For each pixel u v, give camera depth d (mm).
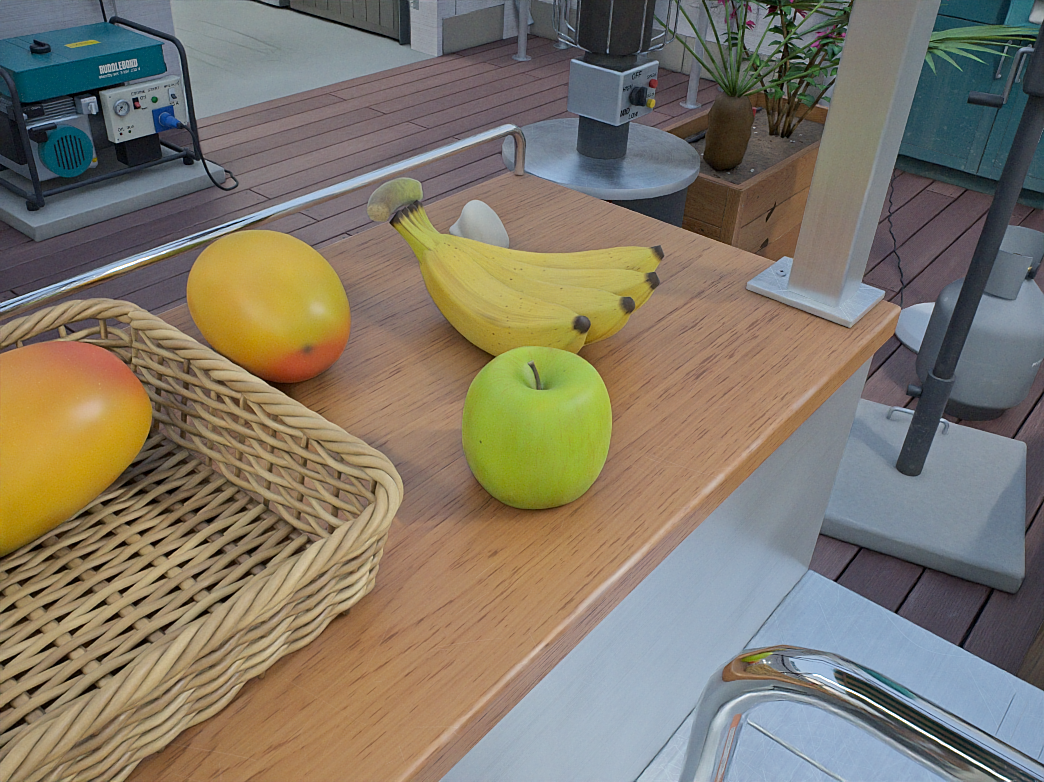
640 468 513
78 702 300
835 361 613
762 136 3058
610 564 452
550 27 5689
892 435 2437
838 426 713
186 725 357
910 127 4030
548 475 453
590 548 460
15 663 382
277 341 514
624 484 501
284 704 378
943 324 2537
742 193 2553
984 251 1978
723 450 529
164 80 3426
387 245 718
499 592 433
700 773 416
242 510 470
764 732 694
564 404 445
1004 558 2080
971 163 3931
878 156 599
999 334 2434
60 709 362
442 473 501
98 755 315
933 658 757
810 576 826
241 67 4950
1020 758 322
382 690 386
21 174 3336
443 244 616
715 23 5032
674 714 670
